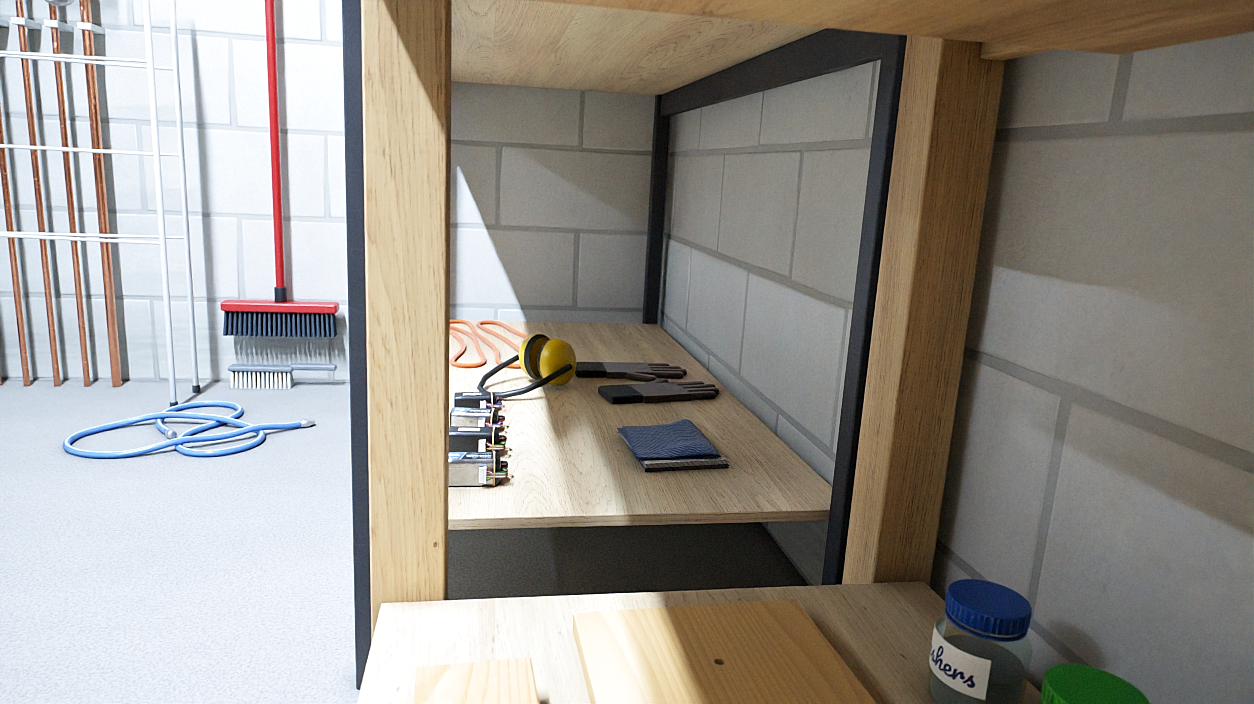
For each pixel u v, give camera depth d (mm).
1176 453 595
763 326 1482
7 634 1020
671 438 1240
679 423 1295
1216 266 565
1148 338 622
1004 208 797
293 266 2164
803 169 1304
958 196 784
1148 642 617
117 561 1214
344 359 2239
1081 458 690
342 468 1625
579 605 786
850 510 1012
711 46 1320
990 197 819
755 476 1154
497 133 2179
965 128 770
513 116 2177
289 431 1825
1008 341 787
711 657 682
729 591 828
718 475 1150
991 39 555
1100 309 671
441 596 782
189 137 2052
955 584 668
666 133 2179
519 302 2290
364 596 926
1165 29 492
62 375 2123
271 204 2120
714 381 1678
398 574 769
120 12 1967
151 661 983
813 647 705
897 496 846
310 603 1129
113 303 2046
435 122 687
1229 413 554
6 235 1831
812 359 1259
